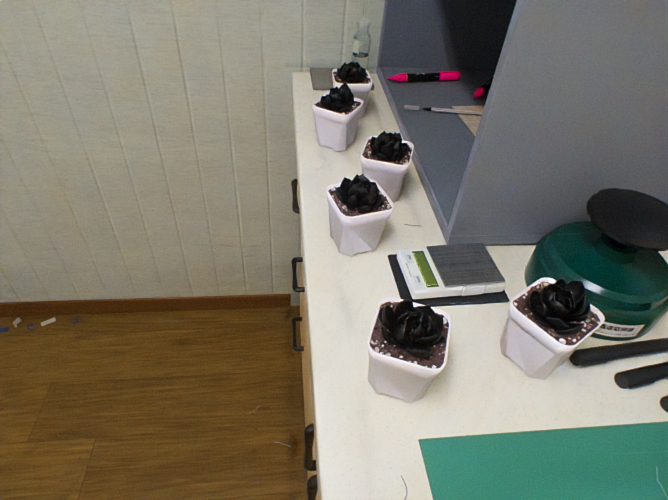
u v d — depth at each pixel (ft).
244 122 3.941
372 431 1.462
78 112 3.751
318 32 3.495
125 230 4.621
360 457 1.400
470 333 1.777
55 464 4.135
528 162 1.848
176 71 3.598
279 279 5.314
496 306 1.888
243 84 3.715
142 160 4.101
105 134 3.902
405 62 3.546
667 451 1.464
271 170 4.295
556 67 1.586
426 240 2.172
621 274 1.745
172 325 5.332
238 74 3.657
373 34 3.543
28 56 3.429
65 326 5.237
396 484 1.348
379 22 3.487
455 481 1.355
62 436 4.322
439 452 1.416
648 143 1.840
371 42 3.582
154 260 4.937
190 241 4.798
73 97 3.665
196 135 3.984
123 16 3.302
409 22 3.348
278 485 4.108
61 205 4.349
